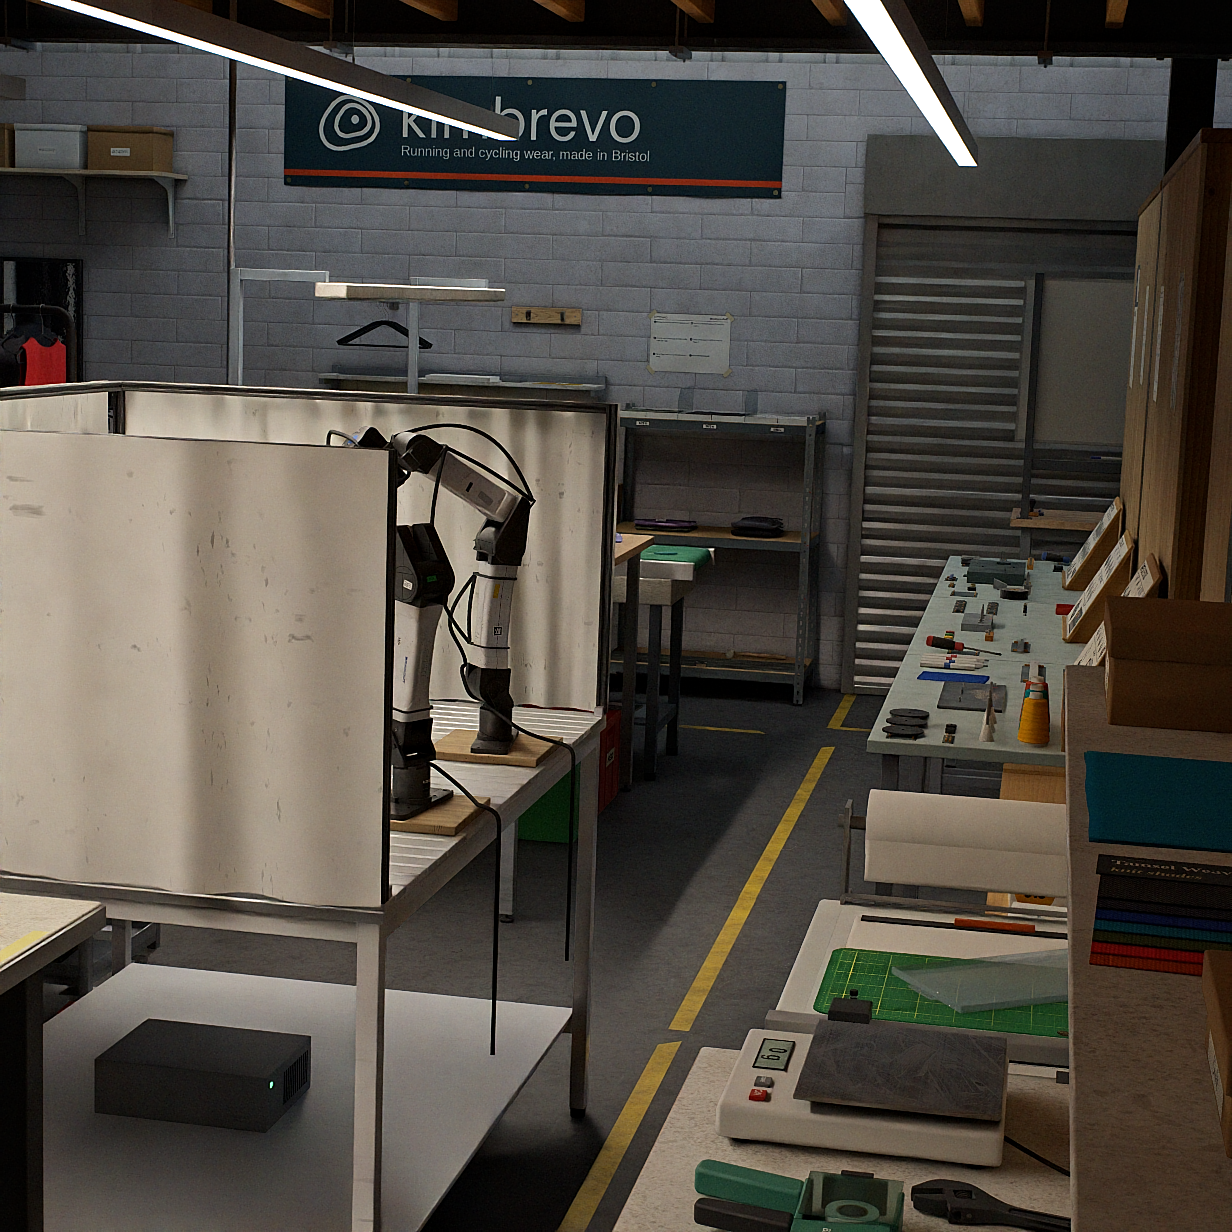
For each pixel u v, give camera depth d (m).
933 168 9.181
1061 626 6.423
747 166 9.530
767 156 9.507
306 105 9.890
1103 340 7.980
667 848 6.851
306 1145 3.810
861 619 9.639
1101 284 7.954
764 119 9.487
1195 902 1.329
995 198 9.147
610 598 4.459
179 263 10.121
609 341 9.765
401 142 9.826
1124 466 7.658
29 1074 2.916
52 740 3.094
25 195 10.230
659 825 7.144
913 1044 2.275
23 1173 2.929
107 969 4.945
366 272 9.947
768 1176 1.989
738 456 9.719
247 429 4.598
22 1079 2.910
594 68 9.612
